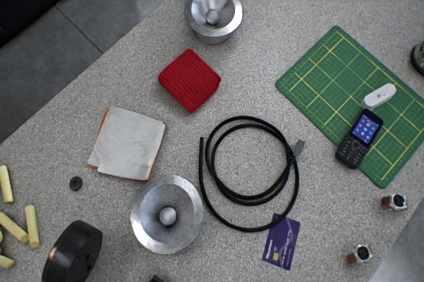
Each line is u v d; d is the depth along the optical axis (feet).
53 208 2.486
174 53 2.935
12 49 6.624
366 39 3.026
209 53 2.943
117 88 2.814
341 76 2.889
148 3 7.053
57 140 2.656
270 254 2.414
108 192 2.533
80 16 6.910
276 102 2.805
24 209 2.479
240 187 2.568
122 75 2.855
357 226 2.493
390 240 2.466
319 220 2.501
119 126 2.674
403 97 2.837
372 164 2.641
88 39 6.737
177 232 2.324
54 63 6.545
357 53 2.967
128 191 2.539
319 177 2.607
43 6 6.808
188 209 2.363
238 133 2.709
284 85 2.848
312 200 2.548
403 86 2.871
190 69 2.753
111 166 2.565
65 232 2.063
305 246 2.439
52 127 2.690
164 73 2.730
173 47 2.955
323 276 2.376
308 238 2.458
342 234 2.472
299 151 2.617
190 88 2.706
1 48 6.626
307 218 2.504
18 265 2.355
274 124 2.741
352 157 2.609
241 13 2.880
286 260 2.403
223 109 2.774
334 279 2.372
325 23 3.073
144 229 2.284
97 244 2.246
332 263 2.406
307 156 2.659
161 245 2.251
